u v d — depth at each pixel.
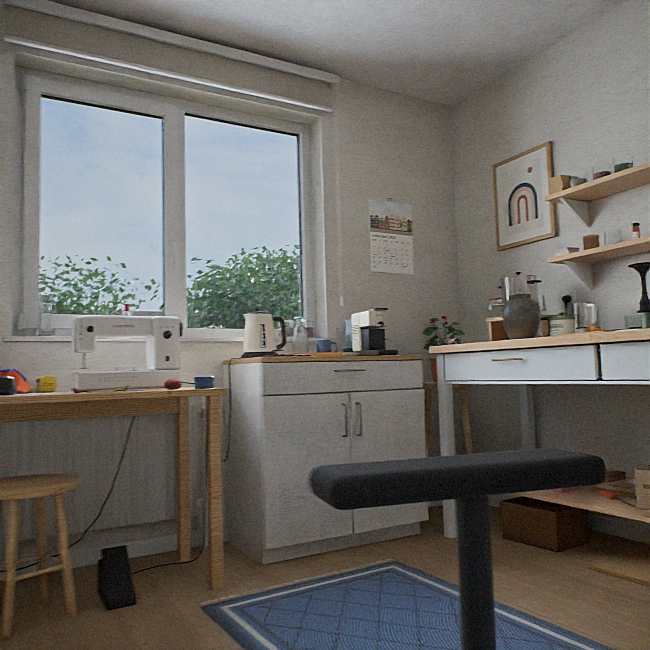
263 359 2.500
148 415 2.626
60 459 2.436
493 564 2.407
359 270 3.350
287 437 2.526
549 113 3.123
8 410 2.299
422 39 3.023
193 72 2.903
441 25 2.905
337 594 2.114
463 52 3.158
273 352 2.799
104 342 2.652
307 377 2.596
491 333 2.985
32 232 2.644
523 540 2.676
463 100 3.693
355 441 2.689
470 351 2.727
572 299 2.967
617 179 2.569
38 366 2.514
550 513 2.558
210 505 2.226
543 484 0.470
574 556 2.479
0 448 2.332
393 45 3.071
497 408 3.411
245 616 1.943
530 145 3.230
